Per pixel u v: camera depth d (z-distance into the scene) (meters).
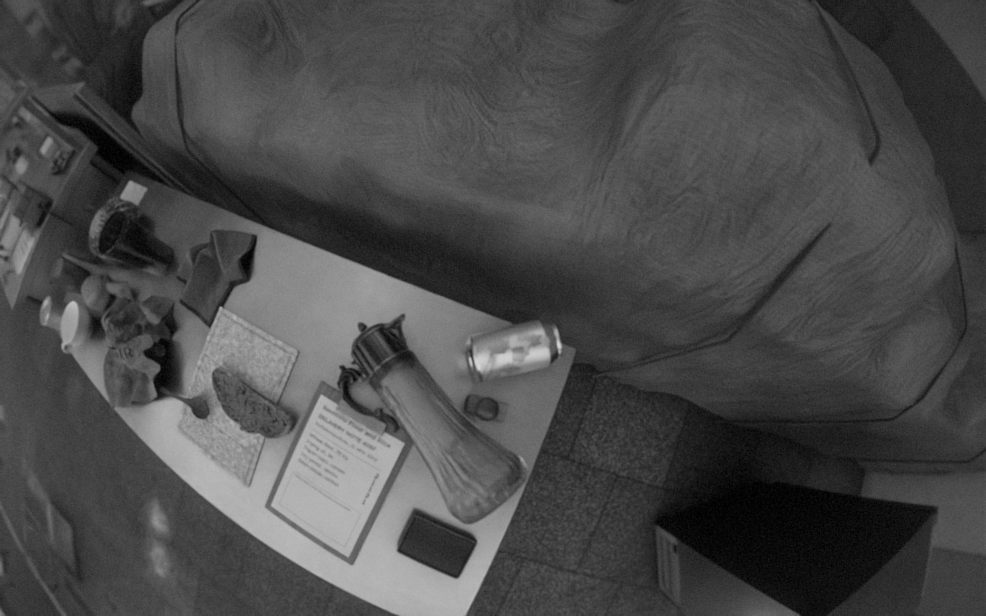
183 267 0.523
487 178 0.485
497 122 0.502
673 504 1.101
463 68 0.476
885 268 0.290
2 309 1.255
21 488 0.892
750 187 0.325
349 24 0.510
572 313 0.739
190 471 0.450
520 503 1.114
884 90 0.263
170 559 0.964
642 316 0.609
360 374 0.479
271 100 0.526
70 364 1.183
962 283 0.306
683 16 0.293
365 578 0.420
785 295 0.402
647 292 0.504
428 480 0.466
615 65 0.440
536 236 0.497
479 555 0.436
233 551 1.014
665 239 0.420
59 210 0.515
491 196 0.477
